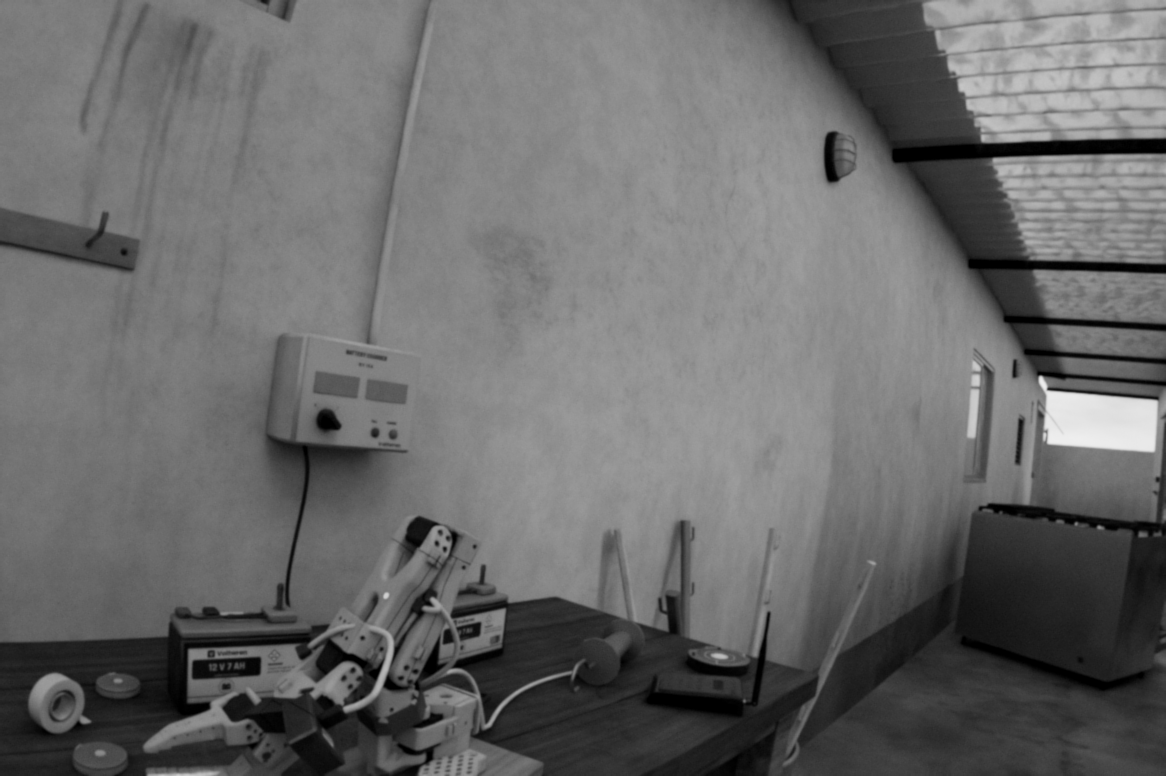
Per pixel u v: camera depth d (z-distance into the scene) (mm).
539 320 1368
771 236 2107
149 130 802
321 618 1031
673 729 806
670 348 1711
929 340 3685
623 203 1549
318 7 967
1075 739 2598
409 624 558
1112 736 2589
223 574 911
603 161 1491
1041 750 2510
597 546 1535
